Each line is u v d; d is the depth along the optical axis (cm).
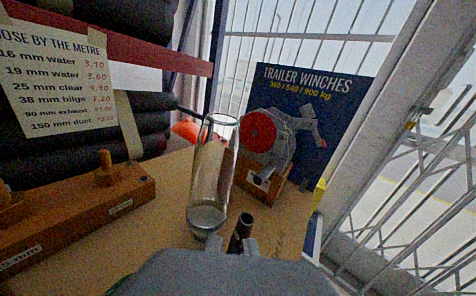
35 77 25.8
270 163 33.9
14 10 22.1
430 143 65.5
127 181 31.0
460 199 64.6
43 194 24.8
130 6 35.8
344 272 108.0
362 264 101.7
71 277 20.6
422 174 69.3
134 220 29.5
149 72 120.4
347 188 84.6
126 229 27.7
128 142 50.4
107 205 26.4
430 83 61.4
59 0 28.4
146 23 40.1
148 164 46.2
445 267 71.1
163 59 42.3
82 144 43.9
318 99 43.0
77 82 30.1
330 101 41.4
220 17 52.6
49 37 25.4
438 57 57.1
